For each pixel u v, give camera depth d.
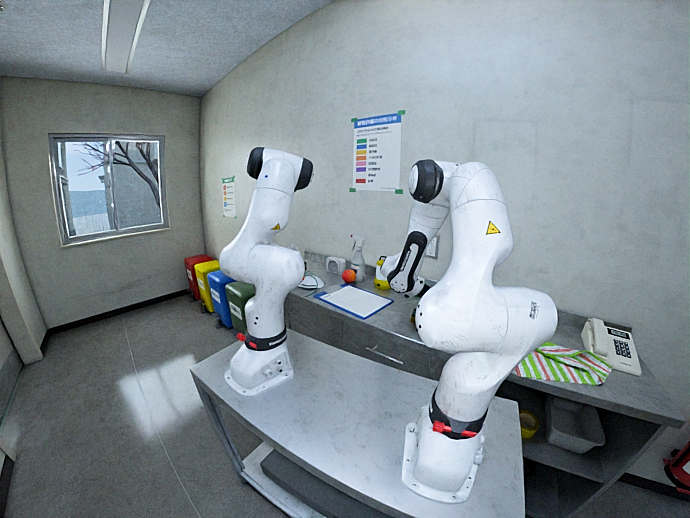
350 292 1.122
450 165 0.465
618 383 0.412
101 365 1.373
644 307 0.540
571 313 0.737
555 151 0.681
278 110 1.588
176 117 2.289
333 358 0.735
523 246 0.847
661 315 0.494
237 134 2.002
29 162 1.192
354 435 0.458
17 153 1.085
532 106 0.688
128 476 0.700
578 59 0.515
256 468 0.816
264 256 0.537
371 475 0.362
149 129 2.082
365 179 1.271
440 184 0.456
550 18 0.517
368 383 0.626
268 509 0.727
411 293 0.897
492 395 0.328
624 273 0.586
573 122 0.606
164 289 2.638
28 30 0.594
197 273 2.407
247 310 0.588
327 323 1.024
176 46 1.338
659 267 0.490
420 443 0.371
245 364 0.576
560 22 0.501
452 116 0.907
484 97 0.796
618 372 0.449
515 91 0.710
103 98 1.579
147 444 0.901
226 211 2.390
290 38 1.361
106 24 0.849
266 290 0.546
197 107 2.455
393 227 1.231
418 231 0.657
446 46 0.816
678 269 0.441
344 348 0.992
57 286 1.586
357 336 0.929
